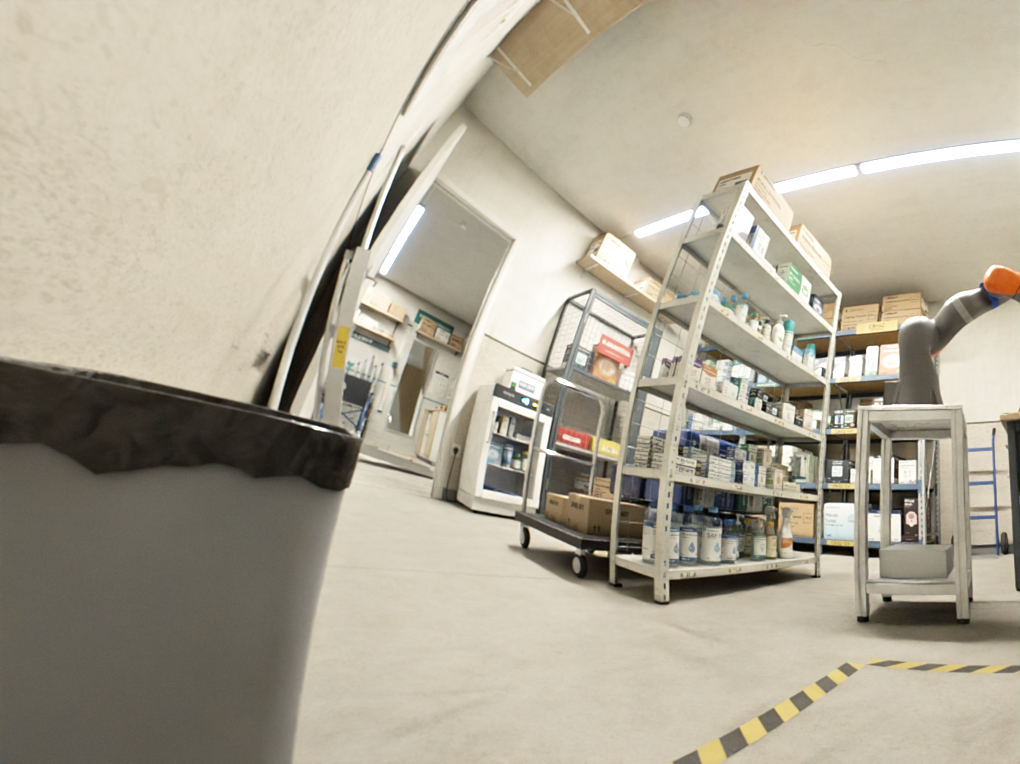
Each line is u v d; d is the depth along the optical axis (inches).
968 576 52.44
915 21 64.48
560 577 29.67
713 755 11.19
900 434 67.31
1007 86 81.18
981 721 19.89
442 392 106.15
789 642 32.38
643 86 61.34
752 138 84.92
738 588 52.91
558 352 78.90
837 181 104.05
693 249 61.47
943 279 156.32
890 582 46.78
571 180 77.10
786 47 64.54
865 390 153.08
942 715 20.65
